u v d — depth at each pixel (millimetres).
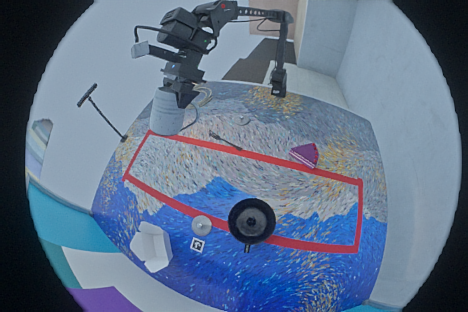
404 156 713
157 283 328
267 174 577
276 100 808
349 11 870
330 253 398
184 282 361
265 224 474
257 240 411
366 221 436
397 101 763
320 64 2566
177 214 501
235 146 641
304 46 2301
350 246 395
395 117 850
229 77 2527
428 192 292
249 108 772
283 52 538
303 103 799
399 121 783
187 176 582
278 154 622
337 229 444
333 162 593
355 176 551
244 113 753
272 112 754
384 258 568
